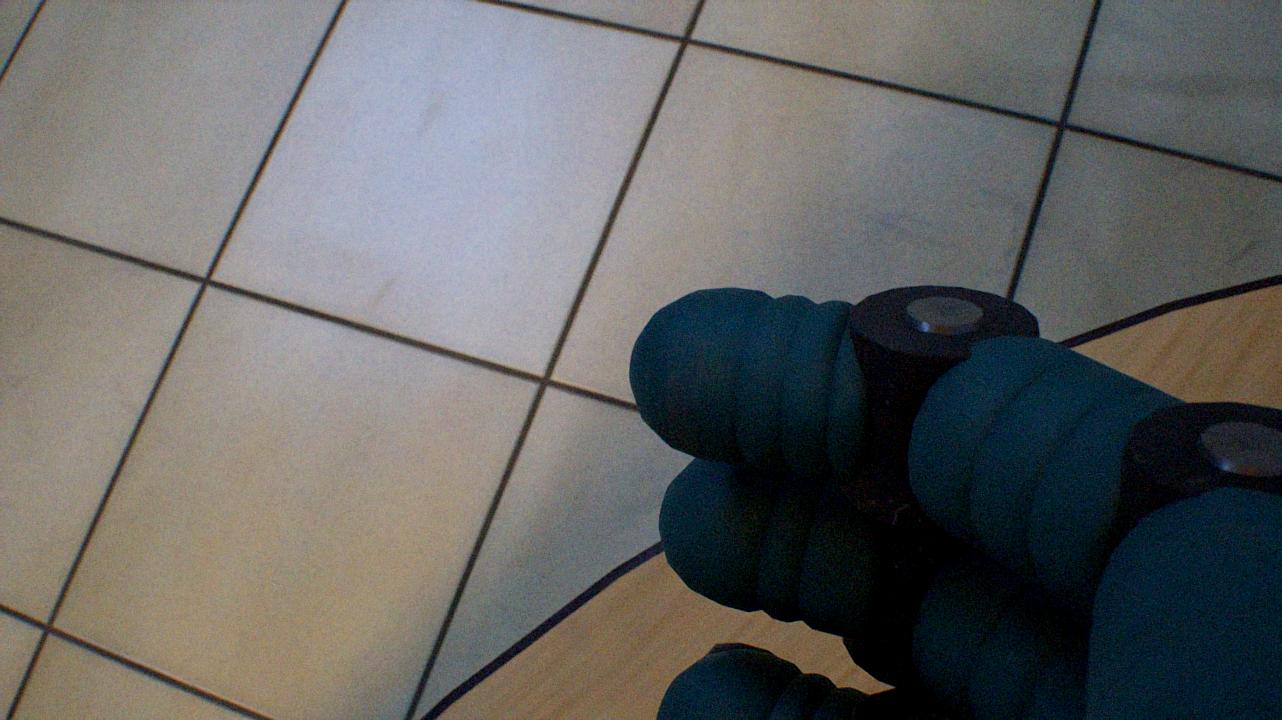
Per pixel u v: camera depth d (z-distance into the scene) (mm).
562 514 1146
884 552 108
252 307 1258
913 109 1214
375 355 1221
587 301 1205
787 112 1233
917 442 94
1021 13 1228
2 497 1238
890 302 101
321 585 1160
